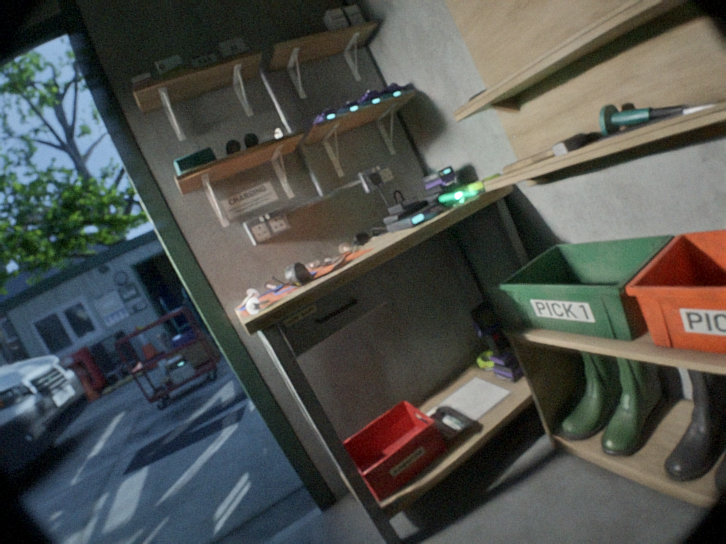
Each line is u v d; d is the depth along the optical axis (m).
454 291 1.671
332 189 1.466
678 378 1.017
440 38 1.206
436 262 1.640
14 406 2.928
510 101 1.056
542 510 0.998
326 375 1.430
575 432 1.085
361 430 1.335
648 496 0.864
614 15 0.597
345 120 1.309
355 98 1.517
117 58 1.176
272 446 2.092
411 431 1.402
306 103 1.437
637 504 0.861
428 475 1.147
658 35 0.669
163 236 1.228
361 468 1.319
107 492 2.358
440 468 1.154
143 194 1.206
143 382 5.896
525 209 1.262
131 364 6.875
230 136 1.323
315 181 1.419
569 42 0.697
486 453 1.329
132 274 7.287
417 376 1.583
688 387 0.996
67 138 10.193
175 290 9.660
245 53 1.182
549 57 0.749
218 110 1.309
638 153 0.836
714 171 0.716
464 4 1.038
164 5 1.237
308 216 1.425
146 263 9.794
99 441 3.677
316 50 1.371
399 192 1.532
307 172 1.429
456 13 1.079
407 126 1.599
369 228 1.521
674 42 0.648
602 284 1.069
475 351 1.704
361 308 1.054
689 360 0.635
